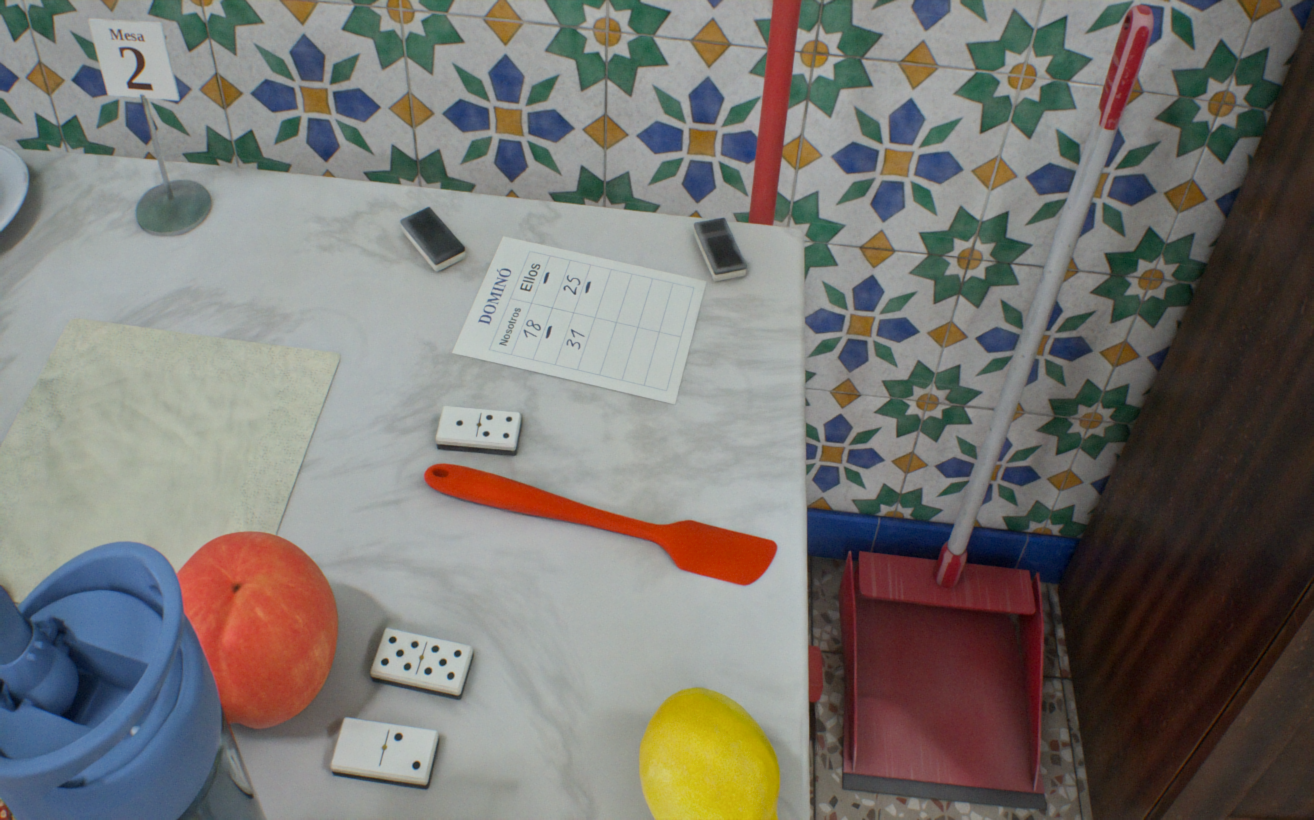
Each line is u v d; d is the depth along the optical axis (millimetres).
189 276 747
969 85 1072
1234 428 1073
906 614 1500
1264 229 1040
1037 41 1036
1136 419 1343
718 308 757
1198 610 1116
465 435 665
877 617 1495
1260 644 985
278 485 646
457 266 767
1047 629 1502
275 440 665
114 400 677
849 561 1444
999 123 1097
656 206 1195
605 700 576
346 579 611
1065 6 1011
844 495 1477
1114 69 952
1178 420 1203
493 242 784
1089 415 1345
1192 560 1140
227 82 1138
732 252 777
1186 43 1022
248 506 635
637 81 1098
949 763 1372
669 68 1086
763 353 733
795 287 774
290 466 654
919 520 1511
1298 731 1041
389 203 803
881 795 1347
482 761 552
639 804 543
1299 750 1059
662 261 783
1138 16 916
